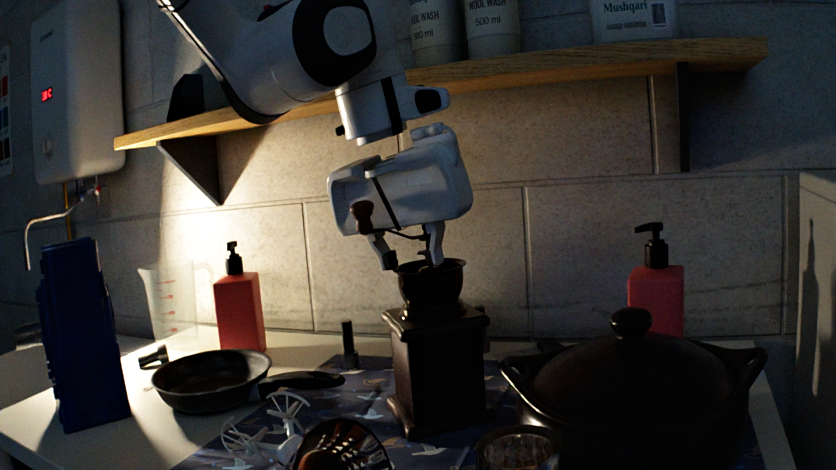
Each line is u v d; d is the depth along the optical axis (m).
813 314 0.669
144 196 1.364
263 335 1.094
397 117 0.669
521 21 0.944
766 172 0.812
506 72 0.763
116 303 1.472
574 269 0.964
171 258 1.347
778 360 0.835
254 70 0.616
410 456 0.661
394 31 0.680
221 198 1.253
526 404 0.582
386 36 0.664
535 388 0.601
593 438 0.499
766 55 0.620
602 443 0.493
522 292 1.006
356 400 0.836
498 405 0.771
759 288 0.838
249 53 0.618
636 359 0.552
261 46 0.603
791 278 0.812
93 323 0.778
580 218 0.950
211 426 0.775
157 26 1.282
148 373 1.006
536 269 0.991
